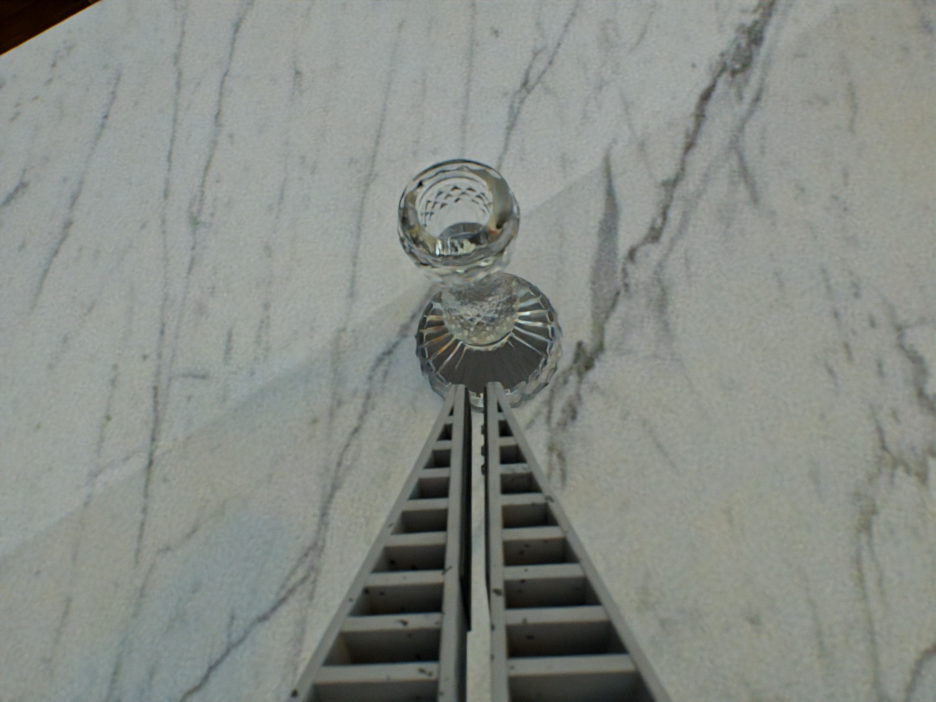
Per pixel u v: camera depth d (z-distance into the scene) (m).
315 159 0.351
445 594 0.138
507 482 0.168
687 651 0.249
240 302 0.325
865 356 0.280
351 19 0.383
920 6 0.339
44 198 0.363
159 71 0.387
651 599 0.257
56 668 0.274
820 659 0.243
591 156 0.331
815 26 0.342
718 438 0.275
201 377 0.314
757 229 0.306
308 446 0.295
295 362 0.310
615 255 0.310
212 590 0.278
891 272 0.291
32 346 0.331
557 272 0.311
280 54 0.380
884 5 0.342
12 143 0.381
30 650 0.278
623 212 0.318
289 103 0.366
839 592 0.250
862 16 0.341
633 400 0.285
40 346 0.330
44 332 0.333
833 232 0.301
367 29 0.379
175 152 0.364
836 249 0.298
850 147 0.315
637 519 0.268
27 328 0.335
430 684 0.125
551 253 0.315
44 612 0.283
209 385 0.312
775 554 0.257
